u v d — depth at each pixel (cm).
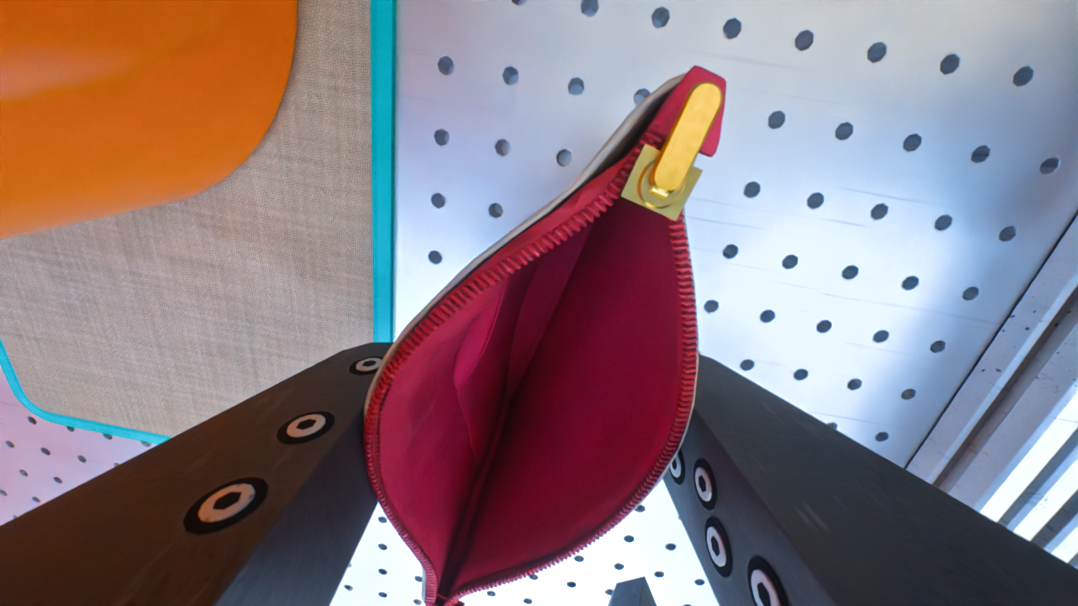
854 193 13.6
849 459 5.8
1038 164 12.8
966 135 12.7
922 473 16.7
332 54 13.2
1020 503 14.5
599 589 22.6
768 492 5.1
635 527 20.5
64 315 18.4
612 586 22.4
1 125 6.9
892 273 14.5
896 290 14.7
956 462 15.8
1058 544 14.7
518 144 14.0
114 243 16.7
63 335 18.9
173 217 16.0
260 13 10.9
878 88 12.4
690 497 7.0
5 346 19.5
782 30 12.1
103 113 8.3
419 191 15.0
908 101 12.5
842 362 16.0
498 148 14.8
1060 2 11.2
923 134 12.8
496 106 13.6
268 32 11.4
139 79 8.6
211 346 18.3
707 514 6.3
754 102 12.9
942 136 12.7
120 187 10.5
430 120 14.0
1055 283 13.3
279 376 18.6
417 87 13.6
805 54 12.3
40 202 8.9
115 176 9.9
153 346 18.6
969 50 11.8
